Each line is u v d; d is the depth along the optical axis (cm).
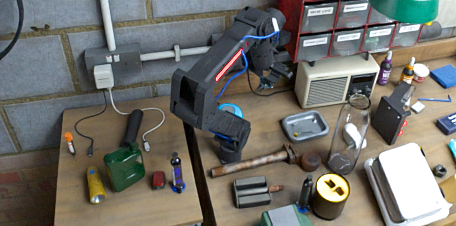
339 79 124.4
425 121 128.5
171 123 115.9
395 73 148.0
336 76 123.7
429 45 150.8
